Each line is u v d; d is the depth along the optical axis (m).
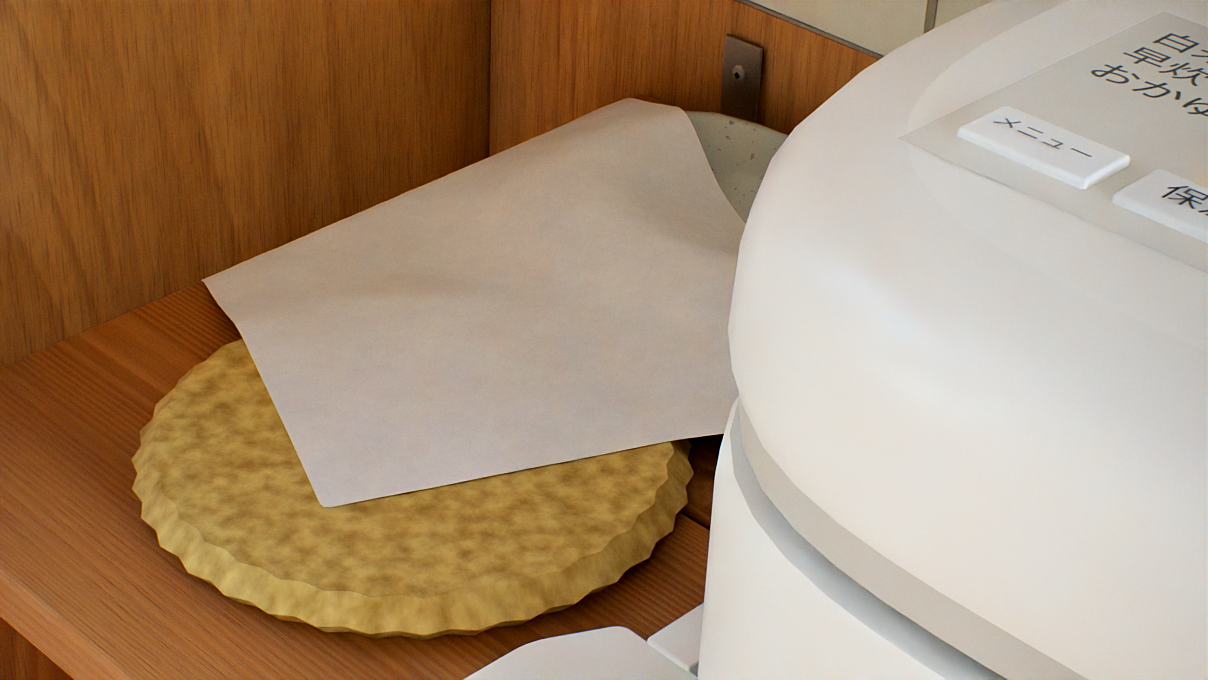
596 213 0.820
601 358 0.750
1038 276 0.400
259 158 0.955
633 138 0.873
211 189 0.941
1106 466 0.368
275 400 0.720
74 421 0.734
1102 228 0.417
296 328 0.758
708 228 0.830
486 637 0.648
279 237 0.984
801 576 0.438
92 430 0.730
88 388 0.751
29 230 0.877
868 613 0.428
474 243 0.829
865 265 0.408
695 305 0.774
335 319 0.764
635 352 0.755
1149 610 0.367
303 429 0.707
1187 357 0.378
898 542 0.406
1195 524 0.358
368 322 0.763
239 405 0.718
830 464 0.414
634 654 0.638
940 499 0.393
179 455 0.693
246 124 0.941
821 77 0.891
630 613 0.660
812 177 0.436
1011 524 0.383
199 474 0.685
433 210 0.856
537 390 0.732
